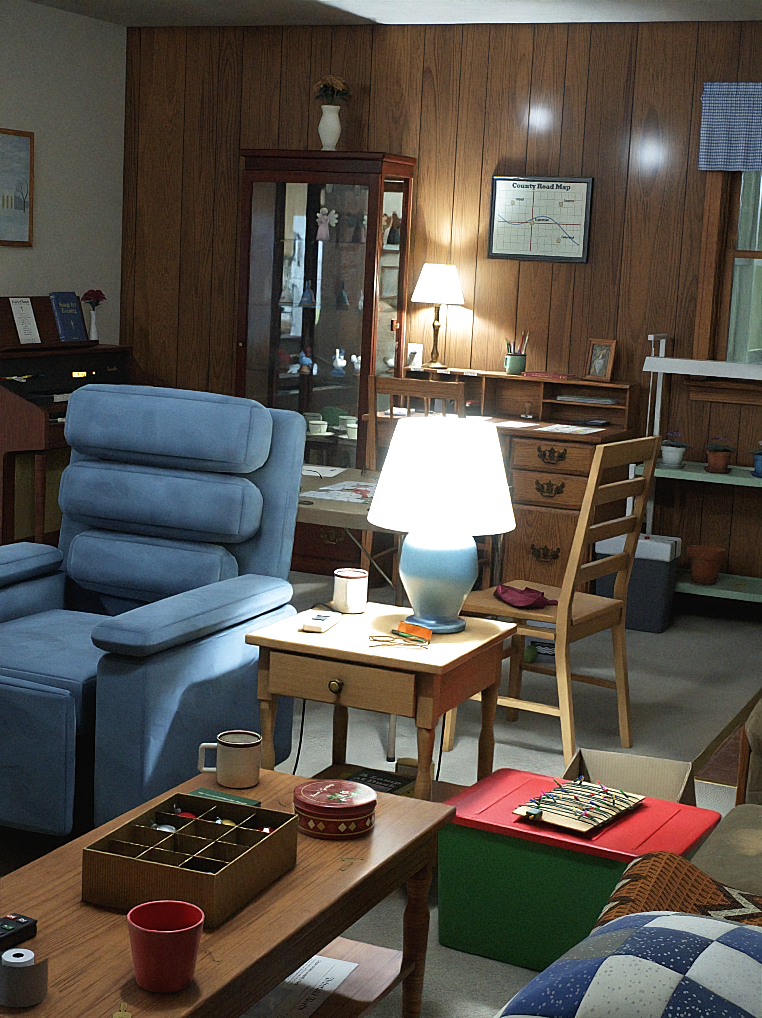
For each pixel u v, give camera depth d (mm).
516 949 3372
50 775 3572
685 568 7027
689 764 4022
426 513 3638
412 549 3749
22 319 6980
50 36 7297
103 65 7688
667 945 1828
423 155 7287
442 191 7271
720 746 5008
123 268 7999
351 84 7387
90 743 3689
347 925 2702
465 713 5228
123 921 2461
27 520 6777
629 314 6992
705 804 4460
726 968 1801
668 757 4870
